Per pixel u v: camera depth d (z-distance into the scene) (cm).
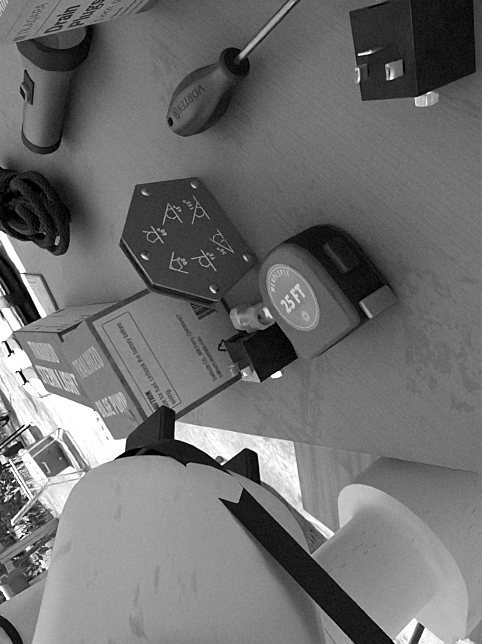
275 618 12.6
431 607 46.4
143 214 43.7
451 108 27.2
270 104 36.4
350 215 35.5
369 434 44.9
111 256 69.5
